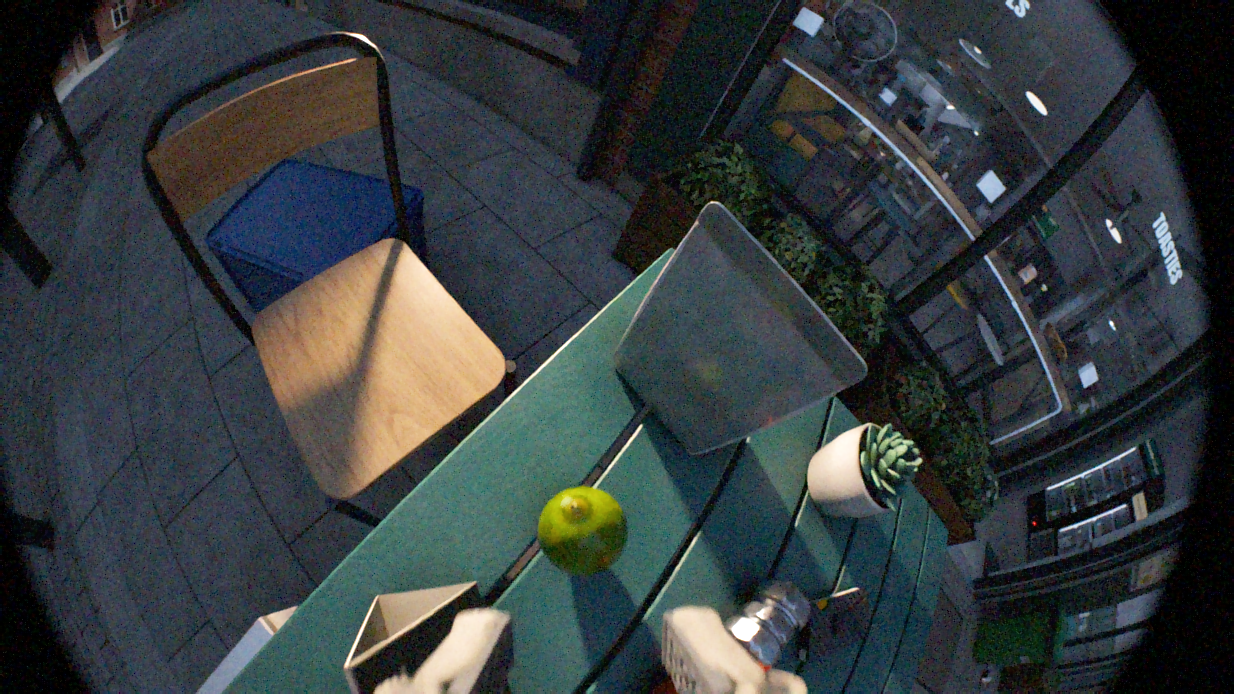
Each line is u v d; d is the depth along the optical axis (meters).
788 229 0.941
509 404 0.243
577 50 1.167
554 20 1.231
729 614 0.212
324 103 0.324
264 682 0.095
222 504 0.559
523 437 0.235
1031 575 0.805
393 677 0.066
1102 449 0.407
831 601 0.220
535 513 0.214
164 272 0.703
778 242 0.972
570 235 1.362
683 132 1.203
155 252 0.703
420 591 0.168
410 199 0.813
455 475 0.209
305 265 0.636
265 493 0.631
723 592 0.220
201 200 0.254
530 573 0.194
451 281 1.104
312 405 0.412
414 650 0.085
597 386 0.271
